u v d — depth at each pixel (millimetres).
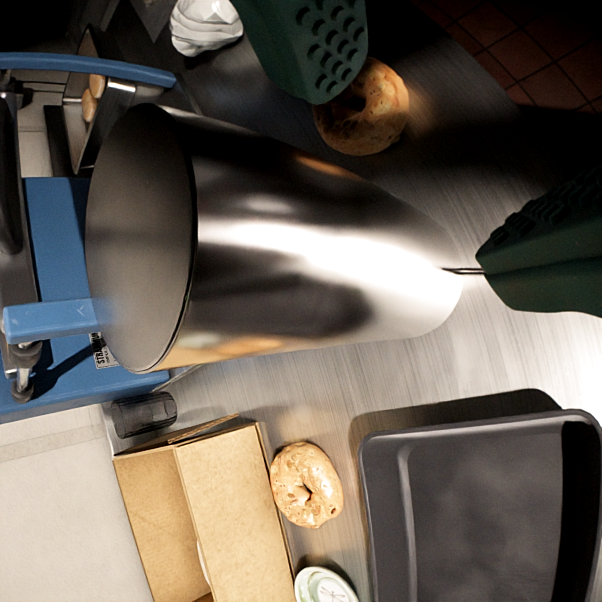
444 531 222
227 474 364
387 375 252
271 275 95
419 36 110
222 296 92
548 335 135
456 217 167
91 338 470
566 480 132
